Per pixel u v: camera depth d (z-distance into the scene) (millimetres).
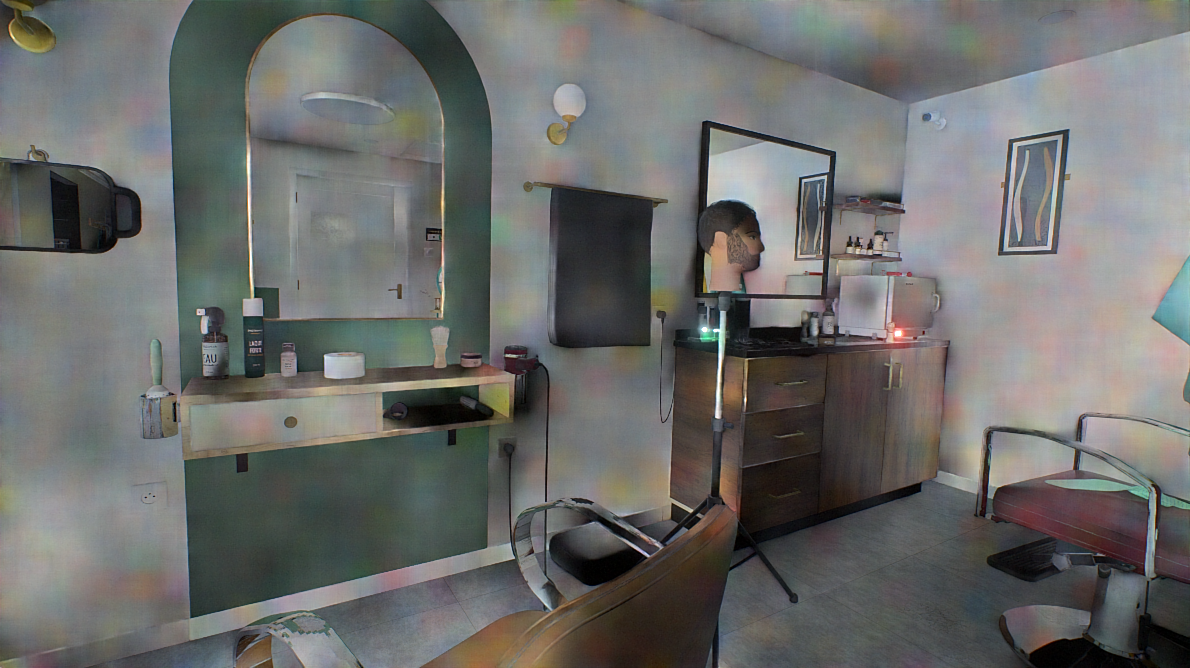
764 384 2286
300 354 1779
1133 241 2577
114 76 1500
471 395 2095
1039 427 2903
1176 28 2386
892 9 2295
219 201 1631
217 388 1489
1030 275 2922
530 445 2268
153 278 1583
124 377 1569
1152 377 2533
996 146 3041
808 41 2612
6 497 1464
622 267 2313
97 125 1491
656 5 2319
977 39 2542
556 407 2316
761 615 1922
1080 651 1705
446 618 1853
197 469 1663
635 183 2421
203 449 1418
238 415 1452
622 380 2482
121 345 1559
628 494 2559
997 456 3072
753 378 2248
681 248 2590
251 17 1631
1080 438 2024
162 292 1596
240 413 1454
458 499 2105
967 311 3184
